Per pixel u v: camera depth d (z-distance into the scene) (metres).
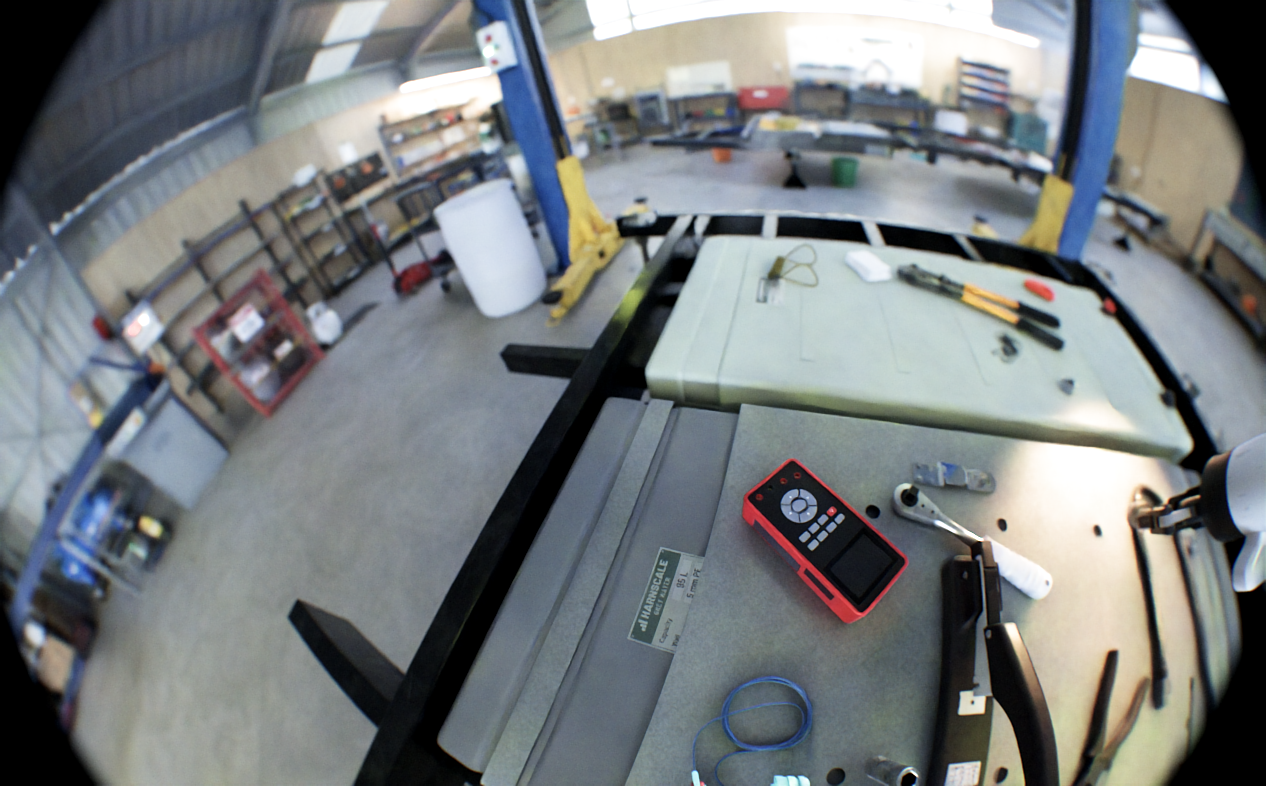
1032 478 0.329
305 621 0.430
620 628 0.369
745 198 2.856
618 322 0.742
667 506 0.469
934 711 0.210
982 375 0.477
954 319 0.585
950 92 3.445
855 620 0.308
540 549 0.458
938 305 0.624
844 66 4.105
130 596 0.956
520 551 0.479
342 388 2.050
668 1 4.428
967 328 0.559
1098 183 0.682
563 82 6.048
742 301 0.753
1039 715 0.101
